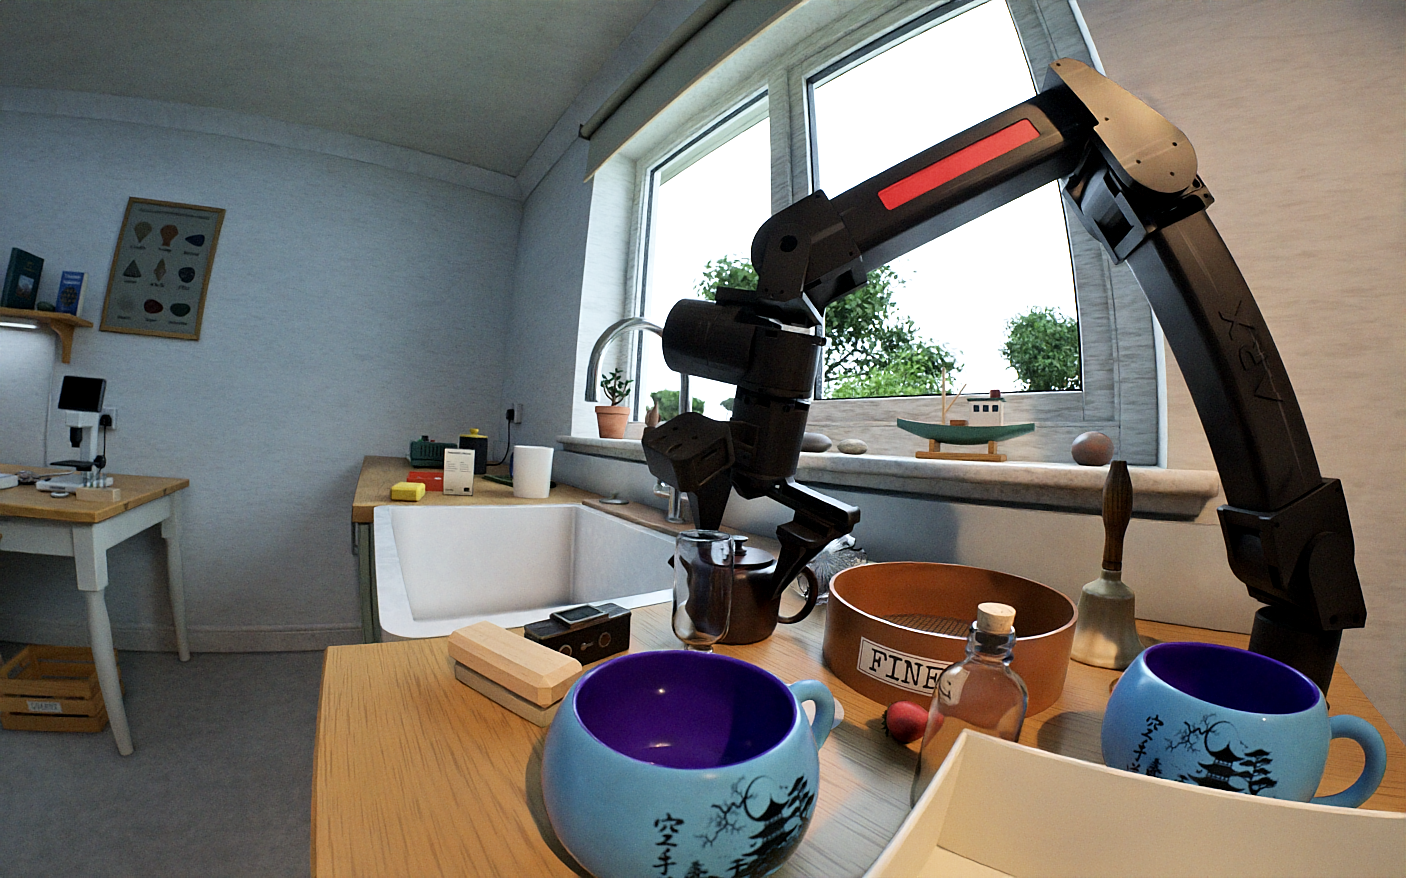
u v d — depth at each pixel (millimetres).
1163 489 303
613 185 1537
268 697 1153
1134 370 450
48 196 837
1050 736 180
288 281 1559
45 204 833
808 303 303
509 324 2167
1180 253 178
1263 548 147
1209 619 249
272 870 548
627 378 1510
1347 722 55
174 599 1157
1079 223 518
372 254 1780
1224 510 183
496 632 257
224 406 1403
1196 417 299
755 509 745
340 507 1698
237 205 1393
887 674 242
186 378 1301
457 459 980
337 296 1694
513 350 2062
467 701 225
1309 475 130
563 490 1231
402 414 1879
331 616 1635
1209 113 260
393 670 241
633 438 1445
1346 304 174
